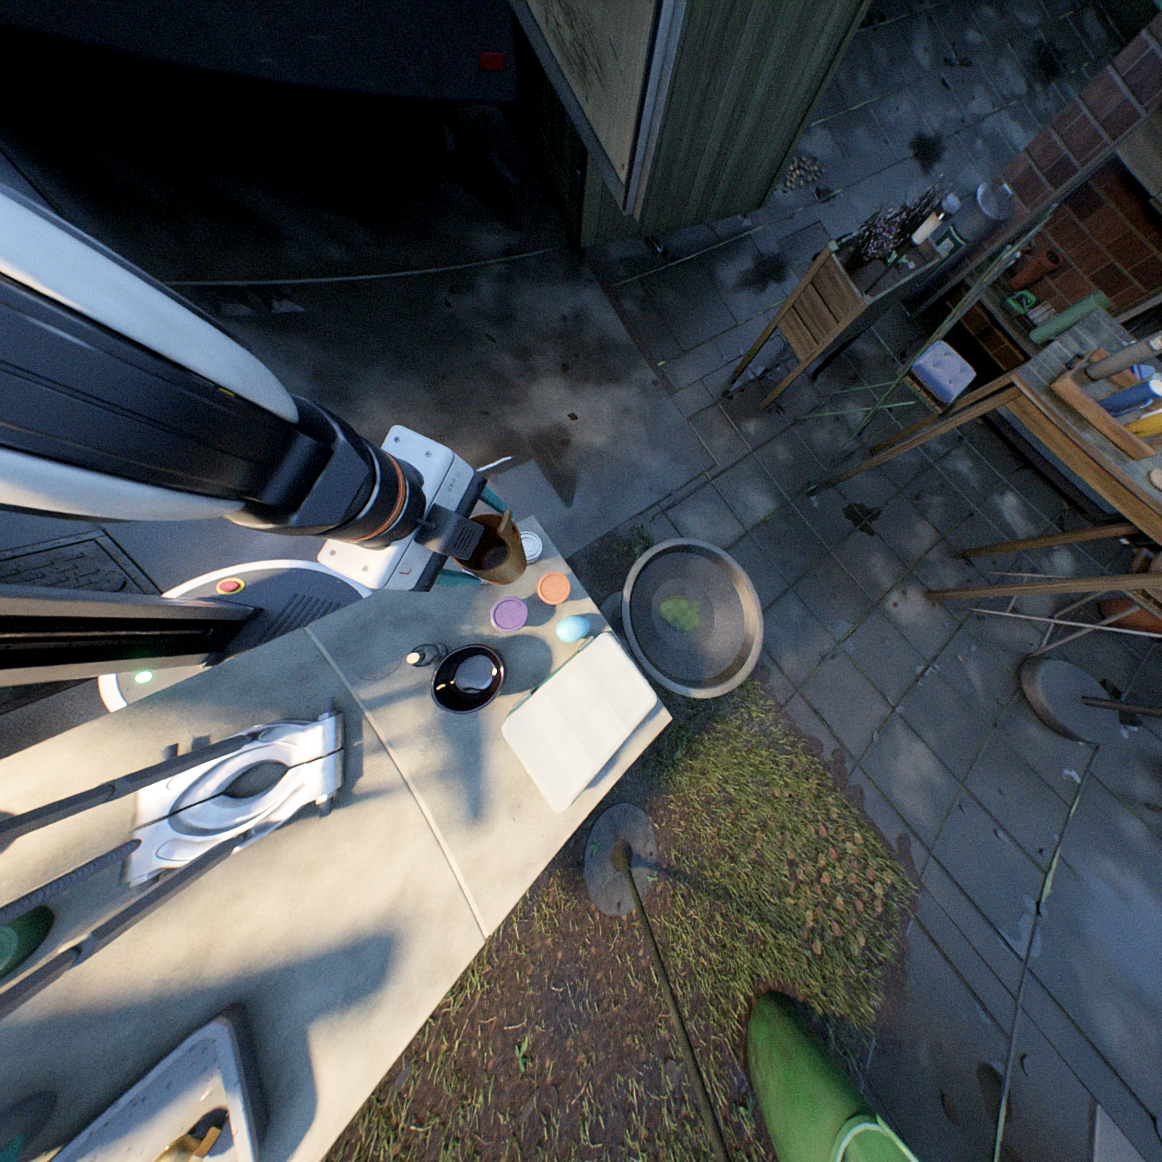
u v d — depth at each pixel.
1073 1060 1.539
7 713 0.982
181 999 0.410
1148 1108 1.572
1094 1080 1.542
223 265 1.380
